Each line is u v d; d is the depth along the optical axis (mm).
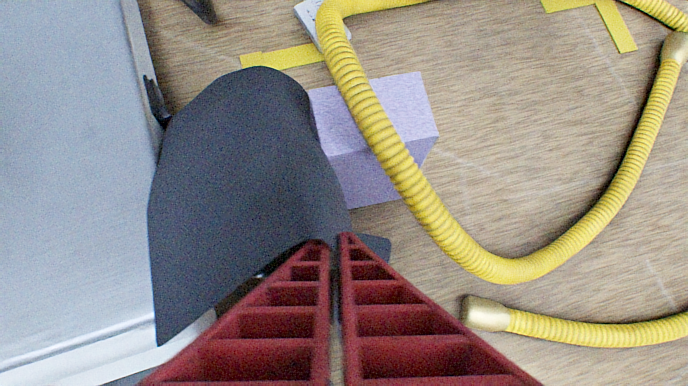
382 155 197
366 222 301
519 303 291
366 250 131
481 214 307
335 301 149
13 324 199
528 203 311
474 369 85
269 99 209
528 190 313
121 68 237
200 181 190
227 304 281
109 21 244
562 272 299
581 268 300
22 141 222
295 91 237
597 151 325
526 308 291
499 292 293
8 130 224
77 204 215
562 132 327
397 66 335
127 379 225
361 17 345
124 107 230
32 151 221
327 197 153
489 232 303
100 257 209
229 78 248
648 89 342
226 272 156
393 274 115
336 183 171
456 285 292
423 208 200
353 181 248
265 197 160
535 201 311
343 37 216
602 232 308
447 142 320
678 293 299
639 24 359
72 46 239
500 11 354
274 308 98
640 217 312
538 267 260
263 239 147
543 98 334
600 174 320
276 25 339
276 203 154
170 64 325
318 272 122
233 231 162
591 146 326
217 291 157
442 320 94
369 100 198
